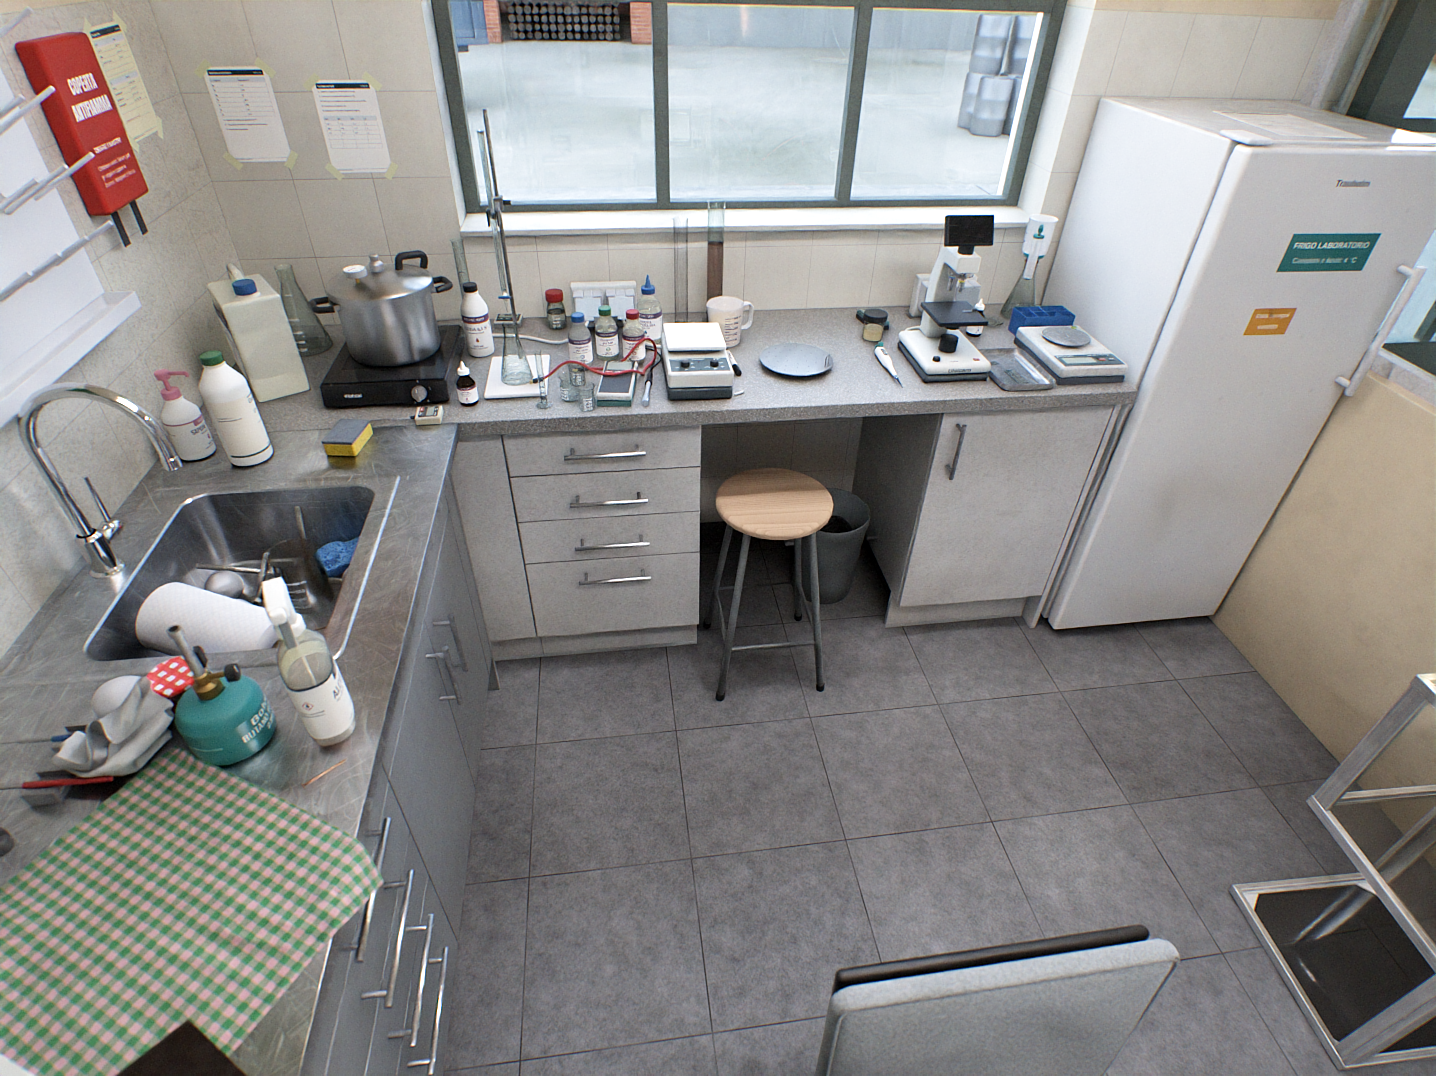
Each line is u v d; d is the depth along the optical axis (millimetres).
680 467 2000
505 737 2196
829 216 2272
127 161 1526
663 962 1724
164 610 1286
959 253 1898
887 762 2161
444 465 1640
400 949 1097
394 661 1201
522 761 2134
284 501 1571
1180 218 1838
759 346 2153
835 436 2698
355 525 1626
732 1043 1599
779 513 2024
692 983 1691
